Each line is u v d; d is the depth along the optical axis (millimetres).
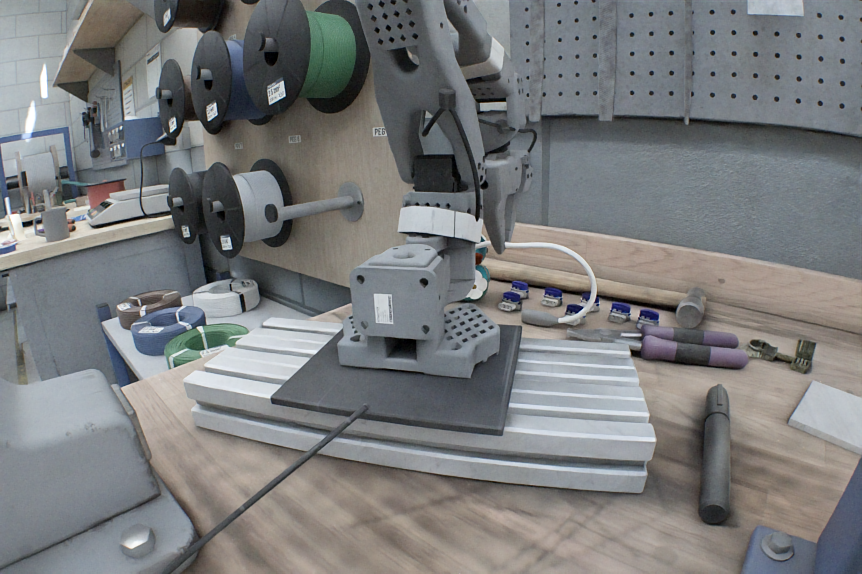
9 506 149
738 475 233
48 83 3095
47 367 1156
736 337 379
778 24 370
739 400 308
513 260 693
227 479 252
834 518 147
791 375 333
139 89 1739
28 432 164
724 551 183
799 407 279
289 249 1107
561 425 235
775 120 408
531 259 672
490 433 229
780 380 328
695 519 207
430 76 264
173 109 1053
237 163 1184
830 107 362
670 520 209
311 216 1006
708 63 438
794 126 396
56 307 1158
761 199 456
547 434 231
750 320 451
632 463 232
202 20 1028
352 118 834
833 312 410
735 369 353
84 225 1396
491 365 291
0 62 2688
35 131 3126
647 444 219
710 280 505
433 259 275
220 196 954
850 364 337
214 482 249
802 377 328
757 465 238
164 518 200
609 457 227
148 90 1636
